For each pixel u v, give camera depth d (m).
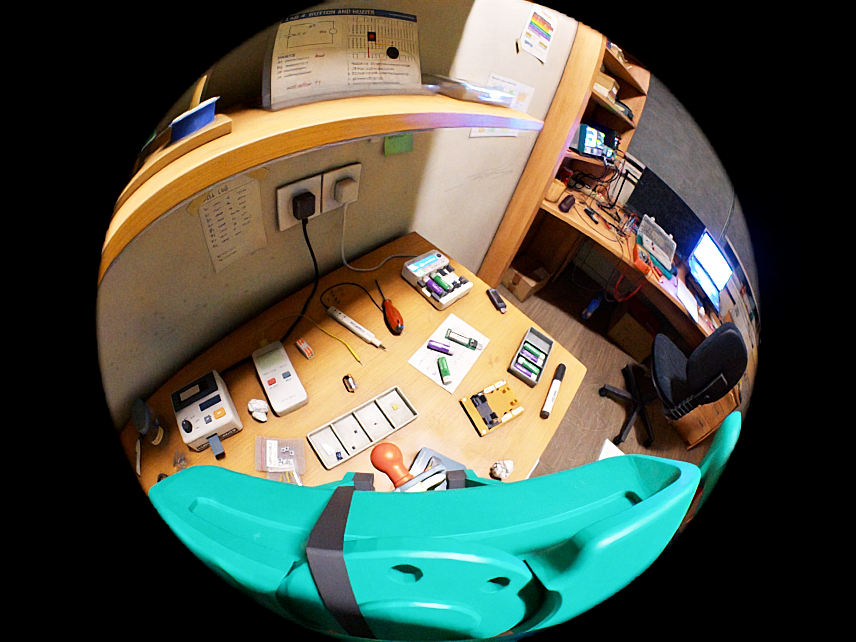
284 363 0.438
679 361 1.181
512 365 0.543
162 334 0.330
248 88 0.208
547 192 1.156
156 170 0.093
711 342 0.711
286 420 0.405
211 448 0.304
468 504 0.083
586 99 0.722
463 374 0.530
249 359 0.443
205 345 0.443
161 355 0.344
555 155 0.952
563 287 2.056
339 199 0.475
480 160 0.792
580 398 1.478
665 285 1.087
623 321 1.720
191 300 0.363
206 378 0.344
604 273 2.159
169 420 0.320
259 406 0.380
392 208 0.658
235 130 0.136
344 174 0.465
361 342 0.525
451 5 0.247
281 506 0.072
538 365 0.559
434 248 0.734
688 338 1.622
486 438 0.464
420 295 0.626
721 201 0.931
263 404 0.385
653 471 0.066
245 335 0.472
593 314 1.960
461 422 0.474
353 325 0.529
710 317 1.149
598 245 1.936
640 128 1.235
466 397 0.494
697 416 1.220
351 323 0.531
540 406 0.523
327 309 0.544
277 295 0.547
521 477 0.428
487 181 0.924
